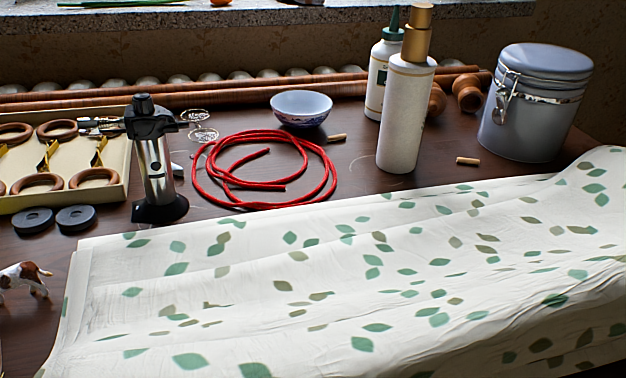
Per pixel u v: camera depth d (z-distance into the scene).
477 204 0.544
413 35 0.521
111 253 0.454
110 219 0.519
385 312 0.354
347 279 0.431
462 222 0.511
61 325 0.385
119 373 0.278
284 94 0.733
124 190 0.541
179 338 0.321
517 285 0.357
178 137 0.677
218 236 0.482
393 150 0.597
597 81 1.263
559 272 0.363
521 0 1.032
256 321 0.351
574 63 0.589
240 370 0.282
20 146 0.636
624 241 0.442
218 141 0.645
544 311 0.323
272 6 0.914
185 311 0.391
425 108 0.570
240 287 0.421
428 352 0.295
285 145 0.669
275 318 0.355
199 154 0.617
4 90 0.822
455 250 0.470
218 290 0.416
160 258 0.447
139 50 0.922
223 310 0.391
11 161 0.604
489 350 0.306
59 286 0.437
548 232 0.495
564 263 0.393
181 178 0.591
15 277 0.397
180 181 0.585
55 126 0.680
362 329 0.325
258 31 0.959
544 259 0.429
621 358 0.377
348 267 0.446
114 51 0.912
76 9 0.848
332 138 0.678
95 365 0.286
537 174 0.616
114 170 0.578
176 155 0.636
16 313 0.409
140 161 0.488
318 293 0.413
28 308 0.414
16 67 0.885
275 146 0.666
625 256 0.367
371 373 0.283
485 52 1.122
